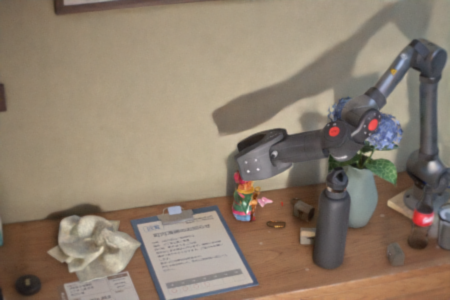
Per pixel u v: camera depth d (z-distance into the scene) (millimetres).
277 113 2042
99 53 1835
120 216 2047
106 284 1826
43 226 2003
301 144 1767
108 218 2039
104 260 1880
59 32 1783
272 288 1827
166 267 1877
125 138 1970
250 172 1801
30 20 1750
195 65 1914
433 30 2027
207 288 1818
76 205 2037
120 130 1955
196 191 2107
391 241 1976
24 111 1863
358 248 1952
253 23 1893
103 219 1966
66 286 1815
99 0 1760
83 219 1963
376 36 1995
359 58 2017
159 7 1813
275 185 2161
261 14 1886
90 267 1868
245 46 1920
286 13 1900
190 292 1805
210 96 1968
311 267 1891
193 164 2060
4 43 1762
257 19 1890
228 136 2042
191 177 2079
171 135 1999
